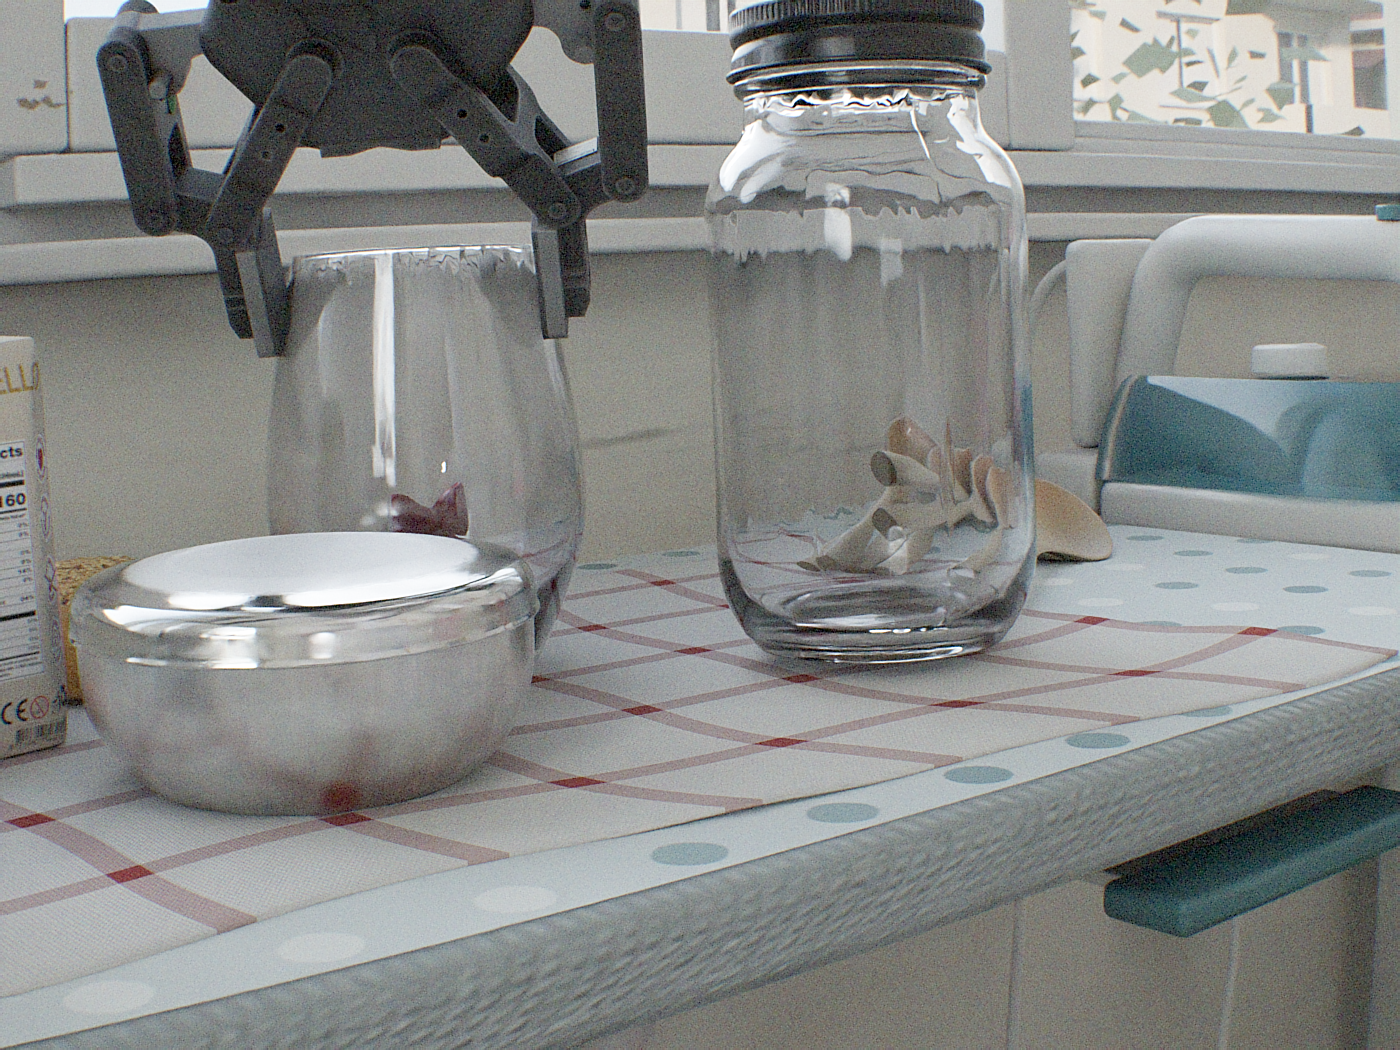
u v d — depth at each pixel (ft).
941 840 1.300
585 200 1.653
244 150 1.566
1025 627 1.930
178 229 1.652
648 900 1.167
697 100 2.847
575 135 2.721
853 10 1.652
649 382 2.842
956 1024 3.364
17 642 1.516
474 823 1.317
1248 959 3.906
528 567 1.465
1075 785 1.390
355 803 1.349
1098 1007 3.608
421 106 1.542
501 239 2.476
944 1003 3.339
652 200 2.941
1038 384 3.355
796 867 1.230
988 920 3.390
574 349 2.756
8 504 1.501
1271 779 1.527
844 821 1.302
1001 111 3.242
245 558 1.442
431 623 1.323
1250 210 3.861
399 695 1.316
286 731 1.293
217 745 1.299
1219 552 2.376
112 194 2.292
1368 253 2.495
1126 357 2.854
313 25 1.515
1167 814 1.444
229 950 1.078
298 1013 1.011
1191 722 1.525
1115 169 3.413
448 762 1.369
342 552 1.455
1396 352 4.067
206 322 2.407
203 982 1.026
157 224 1.623
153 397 2.371
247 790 1.319
